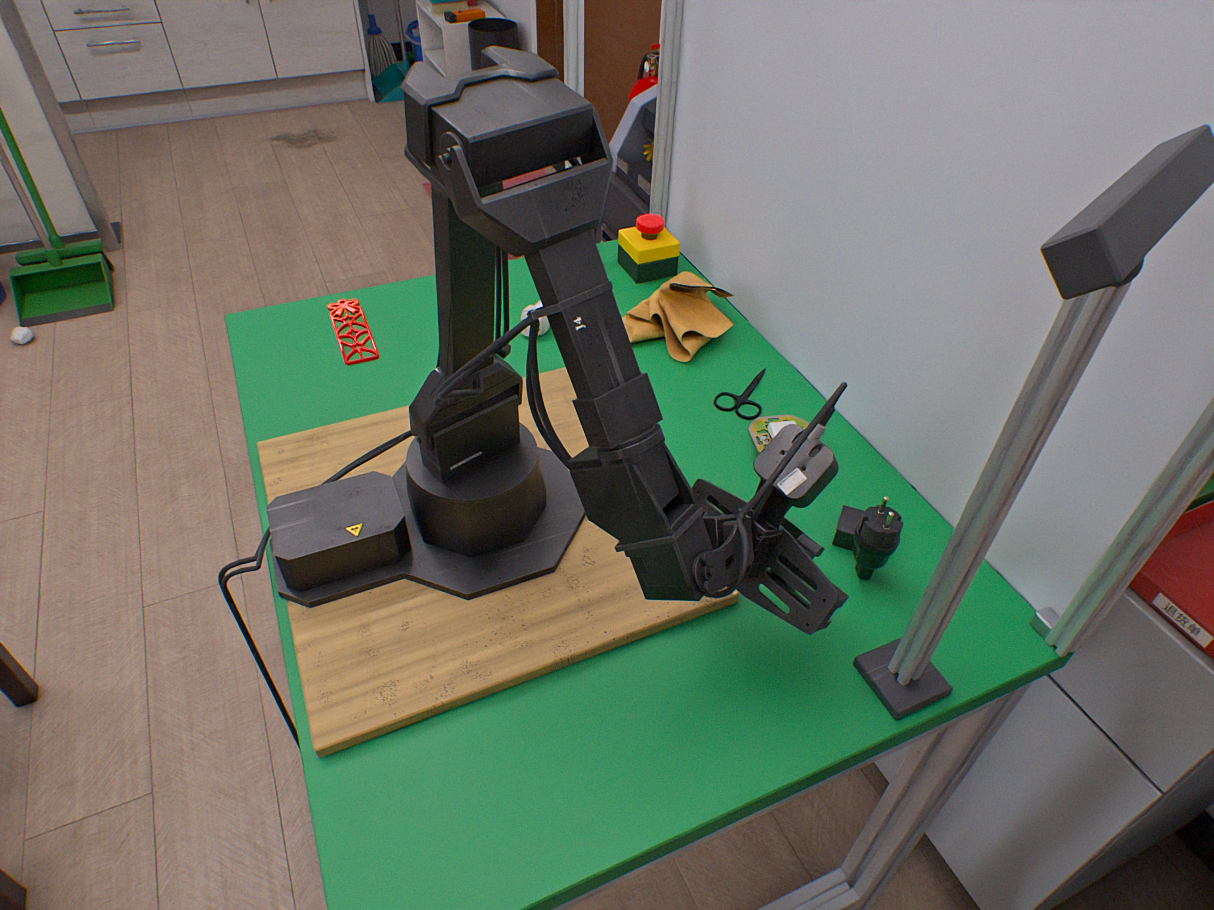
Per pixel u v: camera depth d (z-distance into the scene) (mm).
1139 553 628
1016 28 625
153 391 2235
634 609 732
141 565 1794
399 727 654
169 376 2286
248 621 1695
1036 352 686
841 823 1425
